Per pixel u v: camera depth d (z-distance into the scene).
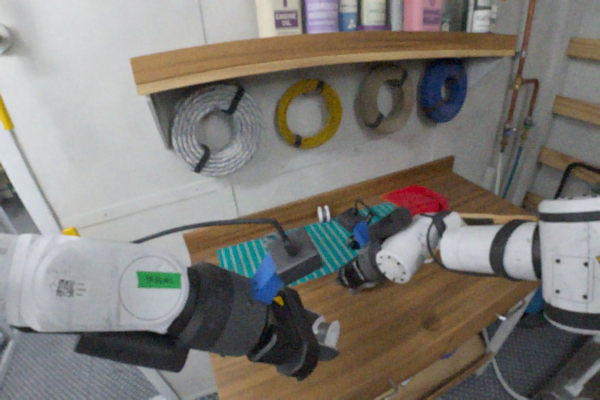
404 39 0.586
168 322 0.208
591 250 0.212
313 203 0.921
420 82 0.898
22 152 0.540
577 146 1.315
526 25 0.910
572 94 1.268
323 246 0.811
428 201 0.929
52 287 0.158
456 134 1.085
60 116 0.547
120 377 1.289
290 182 0.875
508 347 1.274
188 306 0.241
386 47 0.579
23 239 0.173
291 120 0.784
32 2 0.432
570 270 0.225
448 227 0.407
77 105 0.553
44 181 0.587
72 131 0.571
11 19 0.429
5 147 0.511
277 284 0.274
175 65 0.442
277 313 0.313
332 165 0.908
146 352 0.221
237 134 0.687
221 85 0.593
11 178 0.541
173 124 0.593
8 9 0.419
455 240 0.378
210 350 0.257
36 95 0.507
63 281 0.163
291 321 0.318
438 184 1.063
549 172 1.501
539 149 1.344
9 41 0.435
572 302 0.223
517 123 1.242
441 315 0.584
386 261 0.453
